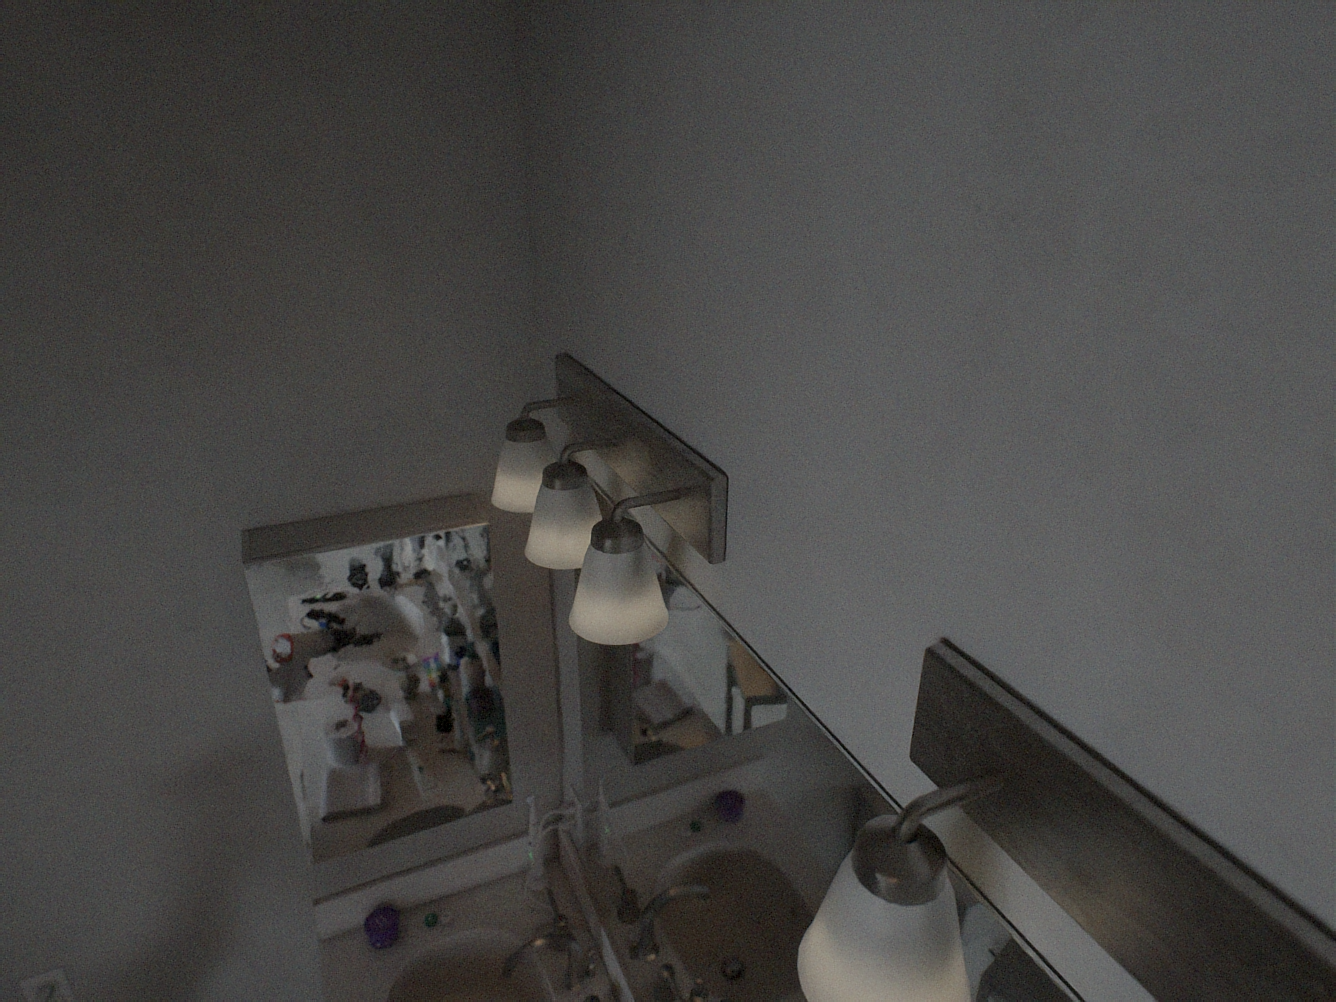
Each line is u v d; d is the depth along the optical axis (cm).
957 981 58.2
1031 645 57.4
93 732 150.4
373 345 146.4
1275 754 43.4
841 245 69.2
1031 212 51.6
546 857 204.6
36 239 121.4
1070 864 54.5
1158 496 47.0
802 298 75.6
